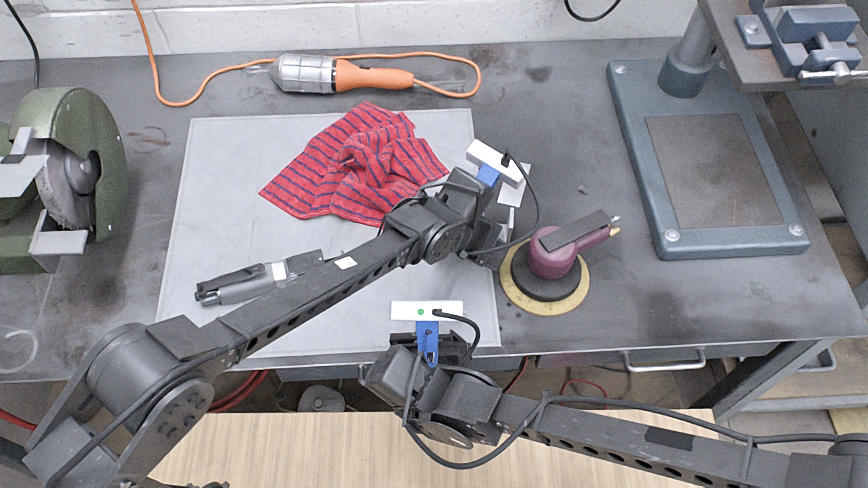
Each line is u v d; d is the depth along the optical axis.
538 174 1.156
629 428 0.593
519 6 1.283
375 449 1.011
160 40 1.300
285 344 0.977
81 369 0.495
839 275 1.050
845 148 1.151
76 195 0.936
